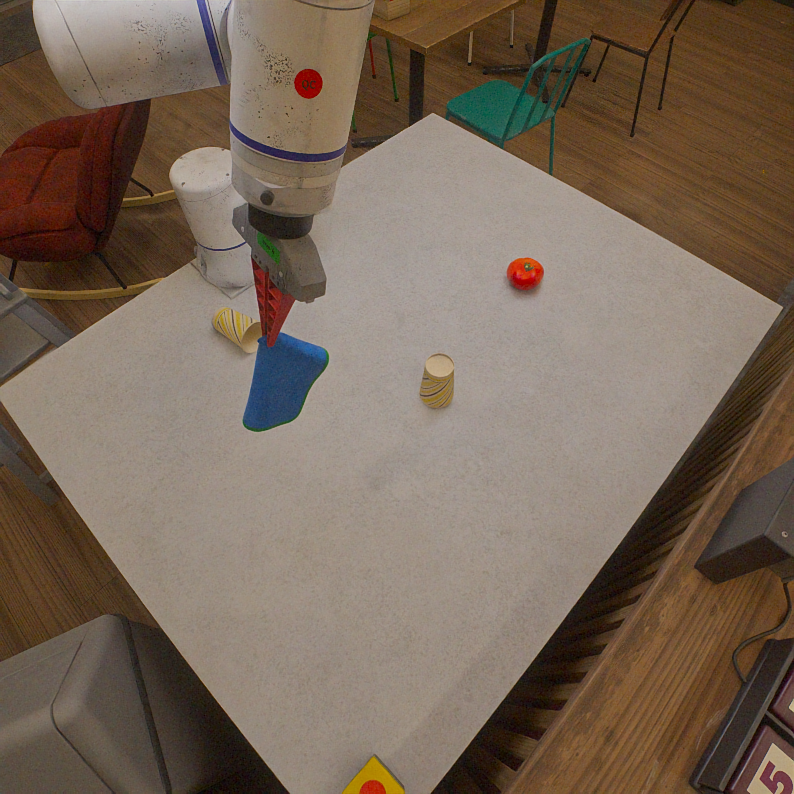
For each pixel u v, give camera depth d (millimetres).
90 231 1990
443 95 3132
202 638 886
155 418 1109
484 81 3223
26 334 1512
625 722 689
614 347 1213
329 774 786
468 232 1410
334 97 379
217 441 1082
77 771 770
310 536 981
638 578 1125
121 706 870
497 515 1004
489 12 2136
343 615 909
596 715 694
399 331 1233
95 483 1031
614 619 1046
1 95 3184
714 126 3011
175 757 974
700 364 1190
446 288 1304
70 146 2199
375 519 999
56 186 2044
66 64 400
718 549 745
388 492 1027
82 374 1166
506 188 1508
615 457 1068
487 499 1021
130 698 913
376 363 1186
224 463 1057
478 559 961
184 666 1236
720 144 2916
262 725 819
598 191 2670
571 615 1613
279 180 416
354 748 805
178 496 1019
